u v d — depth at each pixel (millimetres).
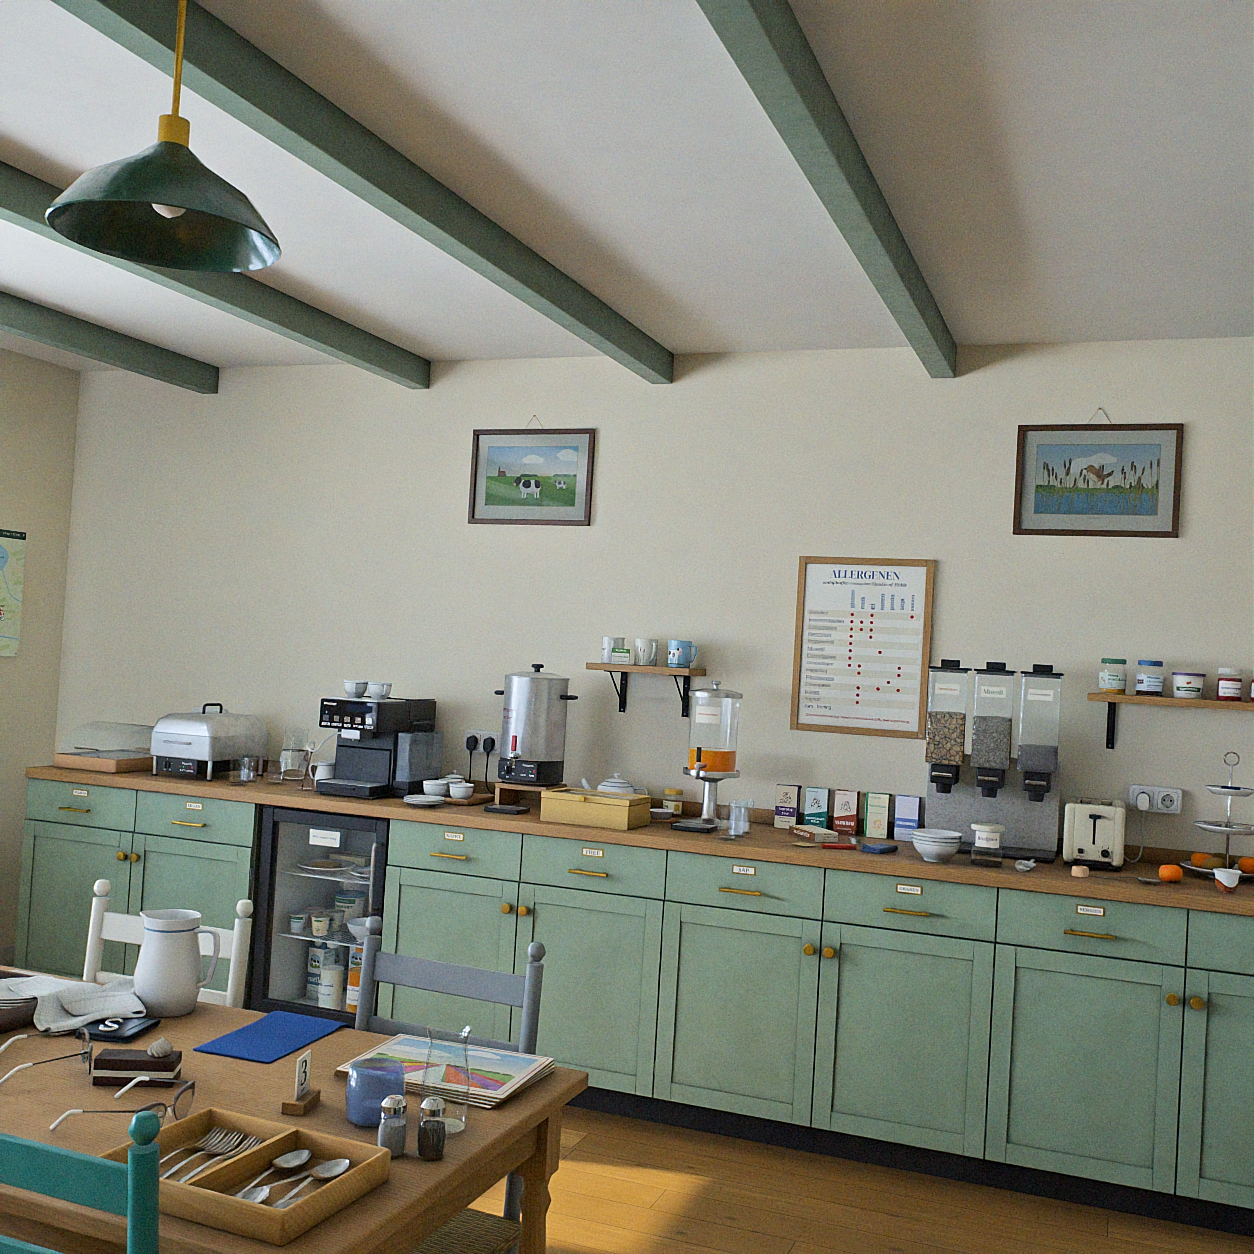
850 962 3799
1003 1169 3691
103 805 4787
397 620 5053
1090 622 4157
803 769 4465
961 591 4303
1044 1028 3603
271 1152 1700
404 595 5047
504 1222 2268
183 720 4834
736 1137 3968
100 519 5591
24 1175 1465
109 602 5555
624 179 3003
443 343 4740
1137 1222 3517
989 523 4281
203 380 5312
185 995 2359
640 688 4687
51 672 5590
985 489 4290
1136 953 3528
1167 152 2674
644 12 2219
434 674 4986
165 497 5474
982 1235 3379
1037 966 3610
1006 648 4245
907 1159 3786
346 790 4541
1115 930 3549
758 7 1990
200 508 5407
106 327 4796
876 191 2925
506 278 3474
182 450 5453
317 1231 1539
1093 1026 3558
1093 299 3730
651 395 4720
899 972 3748
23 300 4438
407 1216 1632
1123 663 3999
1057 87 2410
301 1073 1932
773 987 3876
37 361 5442
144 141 2940
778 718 4503
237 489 5346
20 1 2309
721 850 3935
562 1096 2082
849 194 2713
